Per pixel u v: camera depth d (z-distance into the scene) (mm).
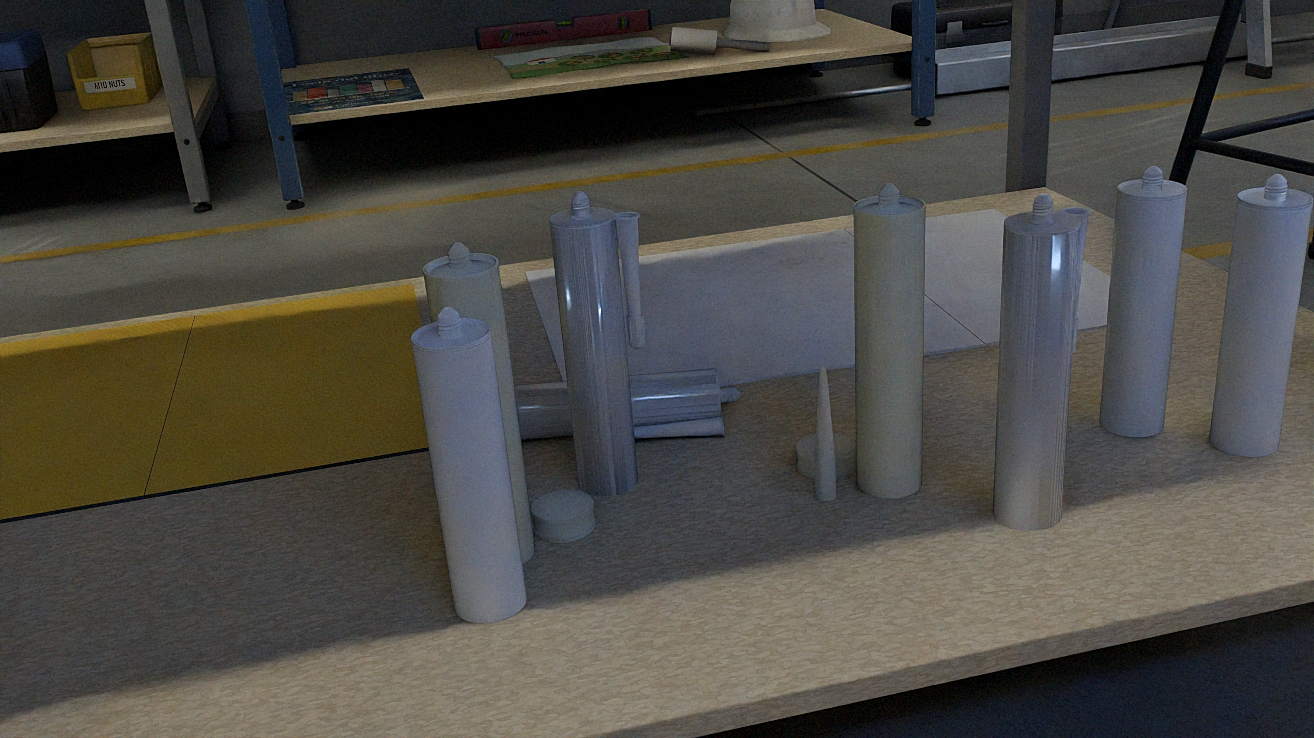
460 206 2482
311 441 1113
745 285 1401
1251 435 961
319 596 886
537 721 743
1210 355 1145
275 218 2504
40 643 858
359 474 1054
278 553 945
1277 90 2867
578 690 767
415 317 1385
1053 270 816
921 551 881
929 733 974
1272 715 963
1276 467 951
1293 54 3224
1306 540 858
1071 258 818
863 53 2753
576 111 3243
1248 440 963
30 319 2046
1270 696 983
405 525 969
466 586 830
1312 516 885
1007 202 1624
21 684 816
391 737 740
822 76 3425
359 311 1416
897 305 889
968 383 1129
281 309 1443
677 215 2313
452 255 824
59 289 2182
